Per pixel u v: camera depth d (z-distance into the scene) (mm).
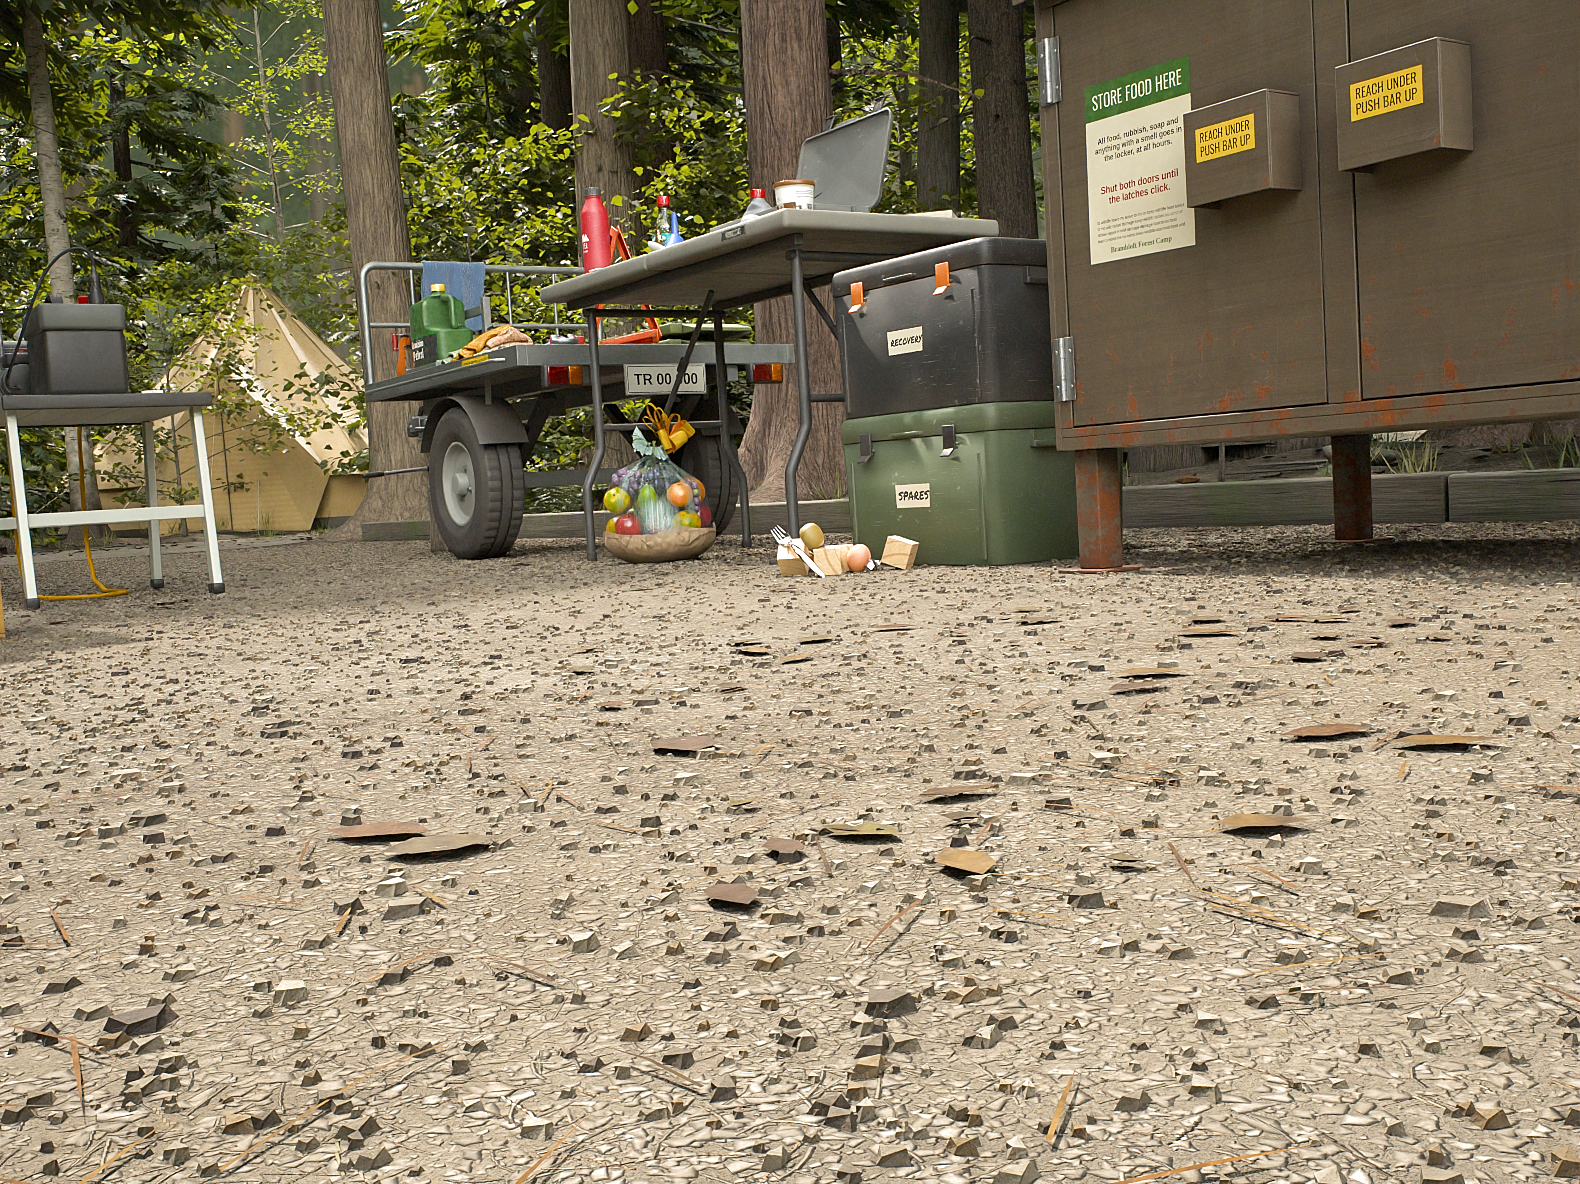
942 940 573
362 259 10587
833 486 8258
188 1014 542
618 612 2287
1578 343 1811
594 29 11139
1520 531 2933
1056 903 613
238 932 646
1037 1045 463
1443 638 1378
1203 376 2274
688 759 997
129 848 829
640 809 848
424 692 1452
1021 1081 436
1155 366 2348
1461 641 1350
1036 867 671
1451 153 1921
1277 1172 371
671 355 4712
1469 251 1913
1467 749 871
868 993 519
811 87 8252
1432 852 654
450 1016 522
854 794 852
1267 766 858
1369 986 496
